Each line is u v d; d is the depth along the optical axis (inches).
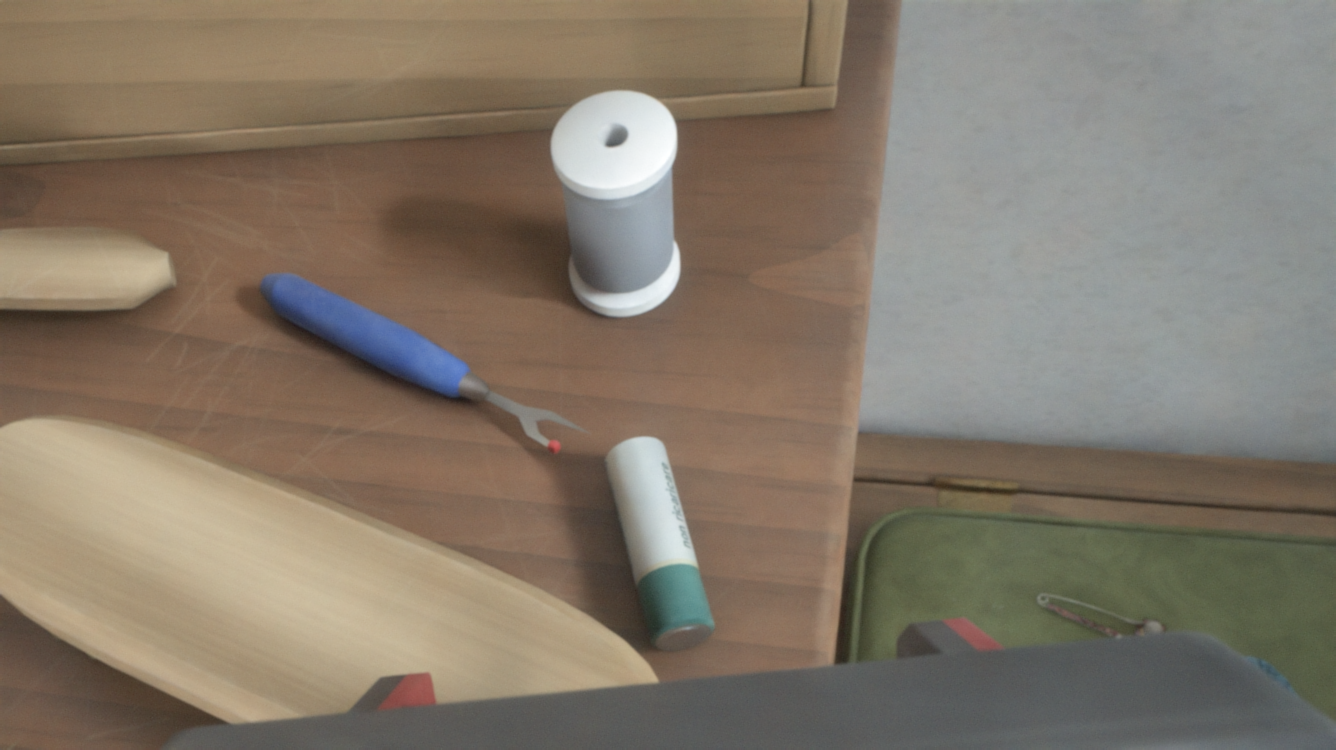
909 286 26.31
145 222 13.18
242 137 13.15
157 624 9.62
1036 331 26.94
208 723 10.98
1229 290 24.92
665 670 10.56
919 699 3.69
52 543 10.01
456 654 9.16
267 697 9.28
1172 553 26.57
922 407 30.08
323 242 12.75
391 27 11.81
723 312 11.77
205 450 12.03
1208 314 25.62
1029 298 26.05
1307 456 29.37
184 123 13.02
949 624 6.24
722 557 10.86
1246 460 28.99
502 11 11.58
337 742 4.02
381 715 4.20
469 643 9.18
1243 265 24.26
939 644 5.85
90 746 11.06
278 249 12.80
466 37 11.86
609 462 10.86
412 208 12.75
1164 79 20.81
